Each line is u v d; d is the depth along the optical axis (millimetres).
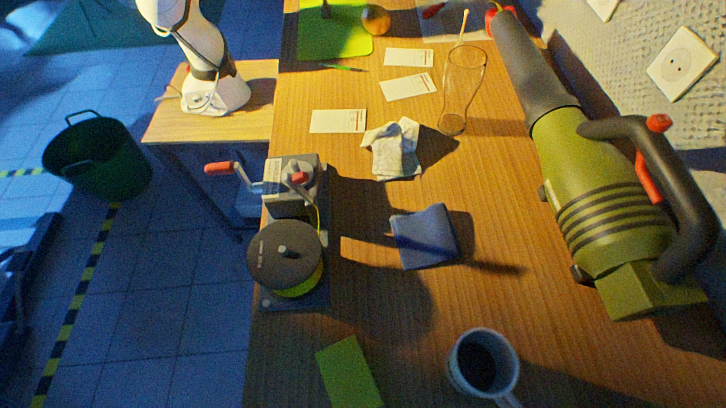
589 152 517
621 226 447
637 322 509
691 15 502
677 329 501
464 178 667
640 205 455
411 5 1025
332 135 744
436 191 653
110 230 1680
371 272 569
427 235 589
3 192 1839
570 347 494
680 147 538
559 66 841
